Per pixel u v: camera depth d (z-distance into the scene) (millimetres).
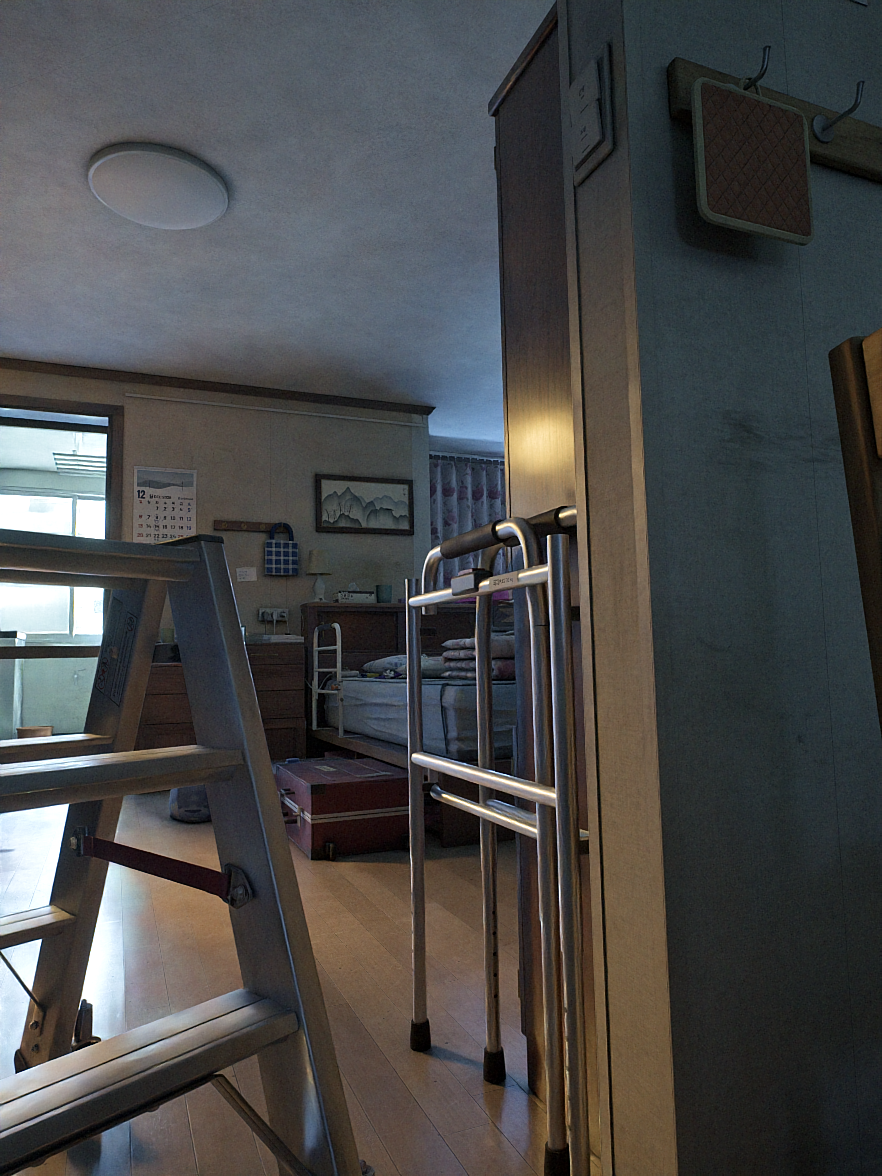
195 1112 1097
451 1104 1104
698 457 782
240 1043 697
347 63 2214
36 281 3417
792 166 809
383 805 2610
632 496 773
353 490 4958
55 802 701
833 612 833
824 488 846
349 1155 717
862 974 798
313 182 2757
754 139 792
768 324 838
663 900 716
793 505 826
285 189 2794
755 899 755
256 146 2560
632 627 769
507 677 2929
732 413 805
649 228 785
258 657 4181
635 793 759
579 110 854
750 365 822
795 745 794
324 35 2114
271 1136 705
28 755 973
